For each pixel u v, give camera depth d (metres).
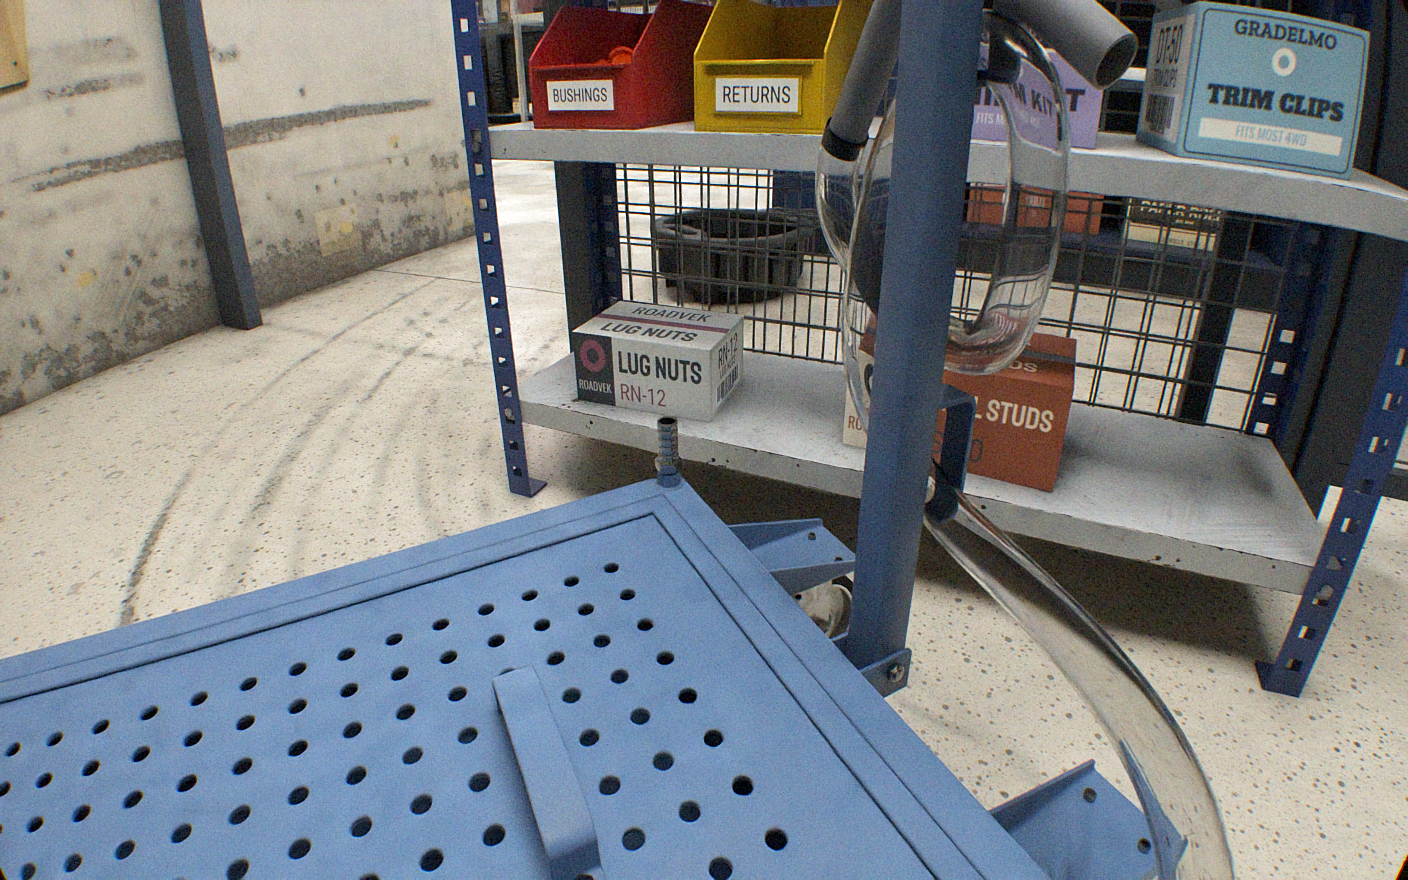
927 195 0.358
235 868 0.442
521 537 0.599
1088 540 0.695
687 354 0.864
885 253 0.394
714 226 2.122
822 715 0.430
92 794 0.368
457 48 0.793
